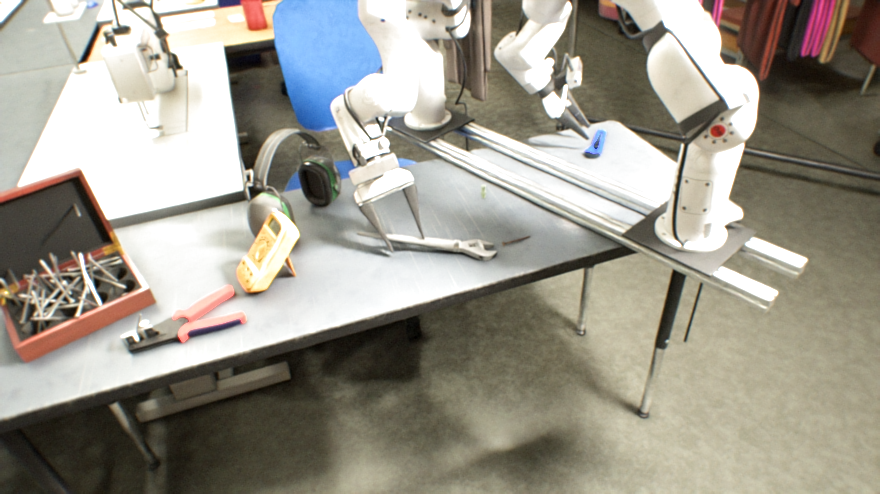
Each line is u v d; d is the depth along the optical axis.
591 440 1.634
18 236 1.055
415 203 1.127
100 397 0.921
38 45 2.427
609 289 2.127
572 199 1.221
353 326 1.016
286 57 1.872
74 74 2.053
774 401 1.703
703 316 1.992
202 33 2.432
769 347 1.866
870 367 1.781
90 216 1.119
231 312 1.046
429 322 2.043
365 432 1.697
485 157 1.449
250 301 1.067
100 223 1.134
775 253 1.044
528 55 1.221
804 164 2.464
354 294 1.066
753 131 3.027
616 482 1.531
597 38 4.312
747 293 0.976
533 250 1.140
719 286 1.012
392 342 1.977
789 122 3.084
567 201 1.220
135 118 1.714
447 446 1.645
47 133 1.664
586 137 1.418
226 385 1.803
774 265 1.048
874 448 1.566
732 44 3.354
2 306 1.029
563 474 1.557
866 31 2.322
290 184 1.932
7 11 2.842
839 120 3.071
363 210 1.124
